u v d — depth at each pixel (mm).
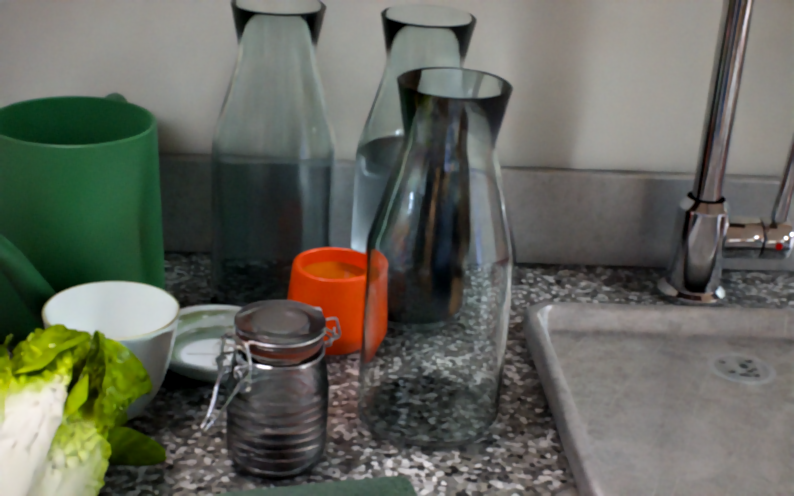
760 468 804
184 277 1019
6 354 723
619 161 1064
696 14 1019
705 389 894
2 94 1013
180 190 1042
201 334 910
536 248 1079
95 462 698
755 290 1062
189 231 1056
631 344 950
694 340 963
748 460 812
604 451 811
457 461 796
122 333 846
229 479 763
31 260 857
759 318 970
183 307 970
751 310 972
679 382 901
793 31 1029
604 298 1030
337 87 1026
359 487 710
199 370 837
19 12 989
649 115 1049
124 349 732
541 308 953
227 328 917
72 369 727
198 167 1035
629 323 966
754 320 971
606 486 775
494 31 1015
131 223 868
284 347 725
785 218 1020
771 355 948
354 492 705
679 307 969
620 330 966
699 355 941
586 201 1065
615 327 966
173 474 765
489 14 1010
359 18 1005
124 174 852
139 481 756
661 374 910
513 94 1036
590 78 1035
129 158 852
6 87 1011
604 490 736
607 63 1030
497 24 1013
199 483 758
